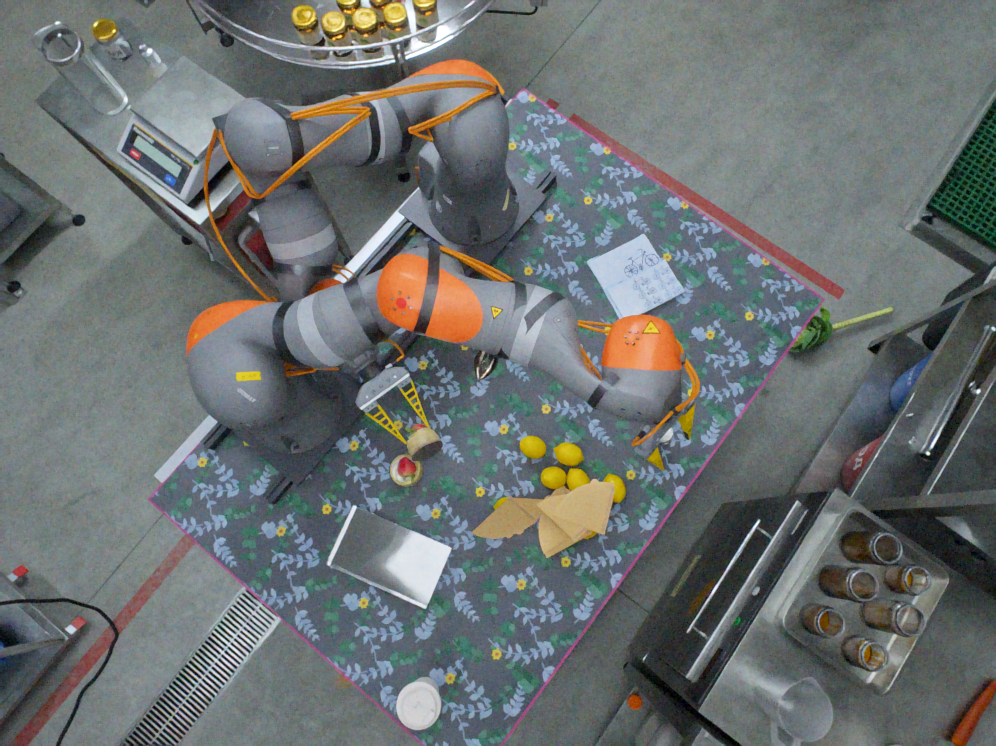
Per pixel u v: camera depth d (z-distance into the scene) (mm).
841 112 2709
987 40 2799
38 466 2341
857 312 2508
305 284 1315
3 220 2338
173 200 1658
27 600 1965
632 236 1754
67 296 2490
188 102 1604
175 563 2270
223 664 2201
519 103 1845
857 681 1362
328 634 1516
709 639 1556
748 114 2702
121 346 2447
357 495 1590
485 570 1553
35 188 2301
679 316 1704
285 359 1168
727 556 1819
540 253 1740
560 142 1817
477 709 1483
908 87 2740
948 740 1397
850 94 2729
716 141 2671
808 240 2575
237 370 1171
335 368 1305
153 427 2378
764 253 2560
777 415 2412
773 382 2441
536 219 1763
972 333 1904
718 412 1646
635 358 1032
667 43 2777
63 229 2553
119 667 2190
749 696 1413
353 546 1560
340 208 2585
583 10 2811
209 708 2165
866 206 2611
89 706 2162
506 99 1340
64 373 2421
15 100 2683
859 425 2244
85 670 2187
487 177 1404
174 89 1612
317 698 2175
